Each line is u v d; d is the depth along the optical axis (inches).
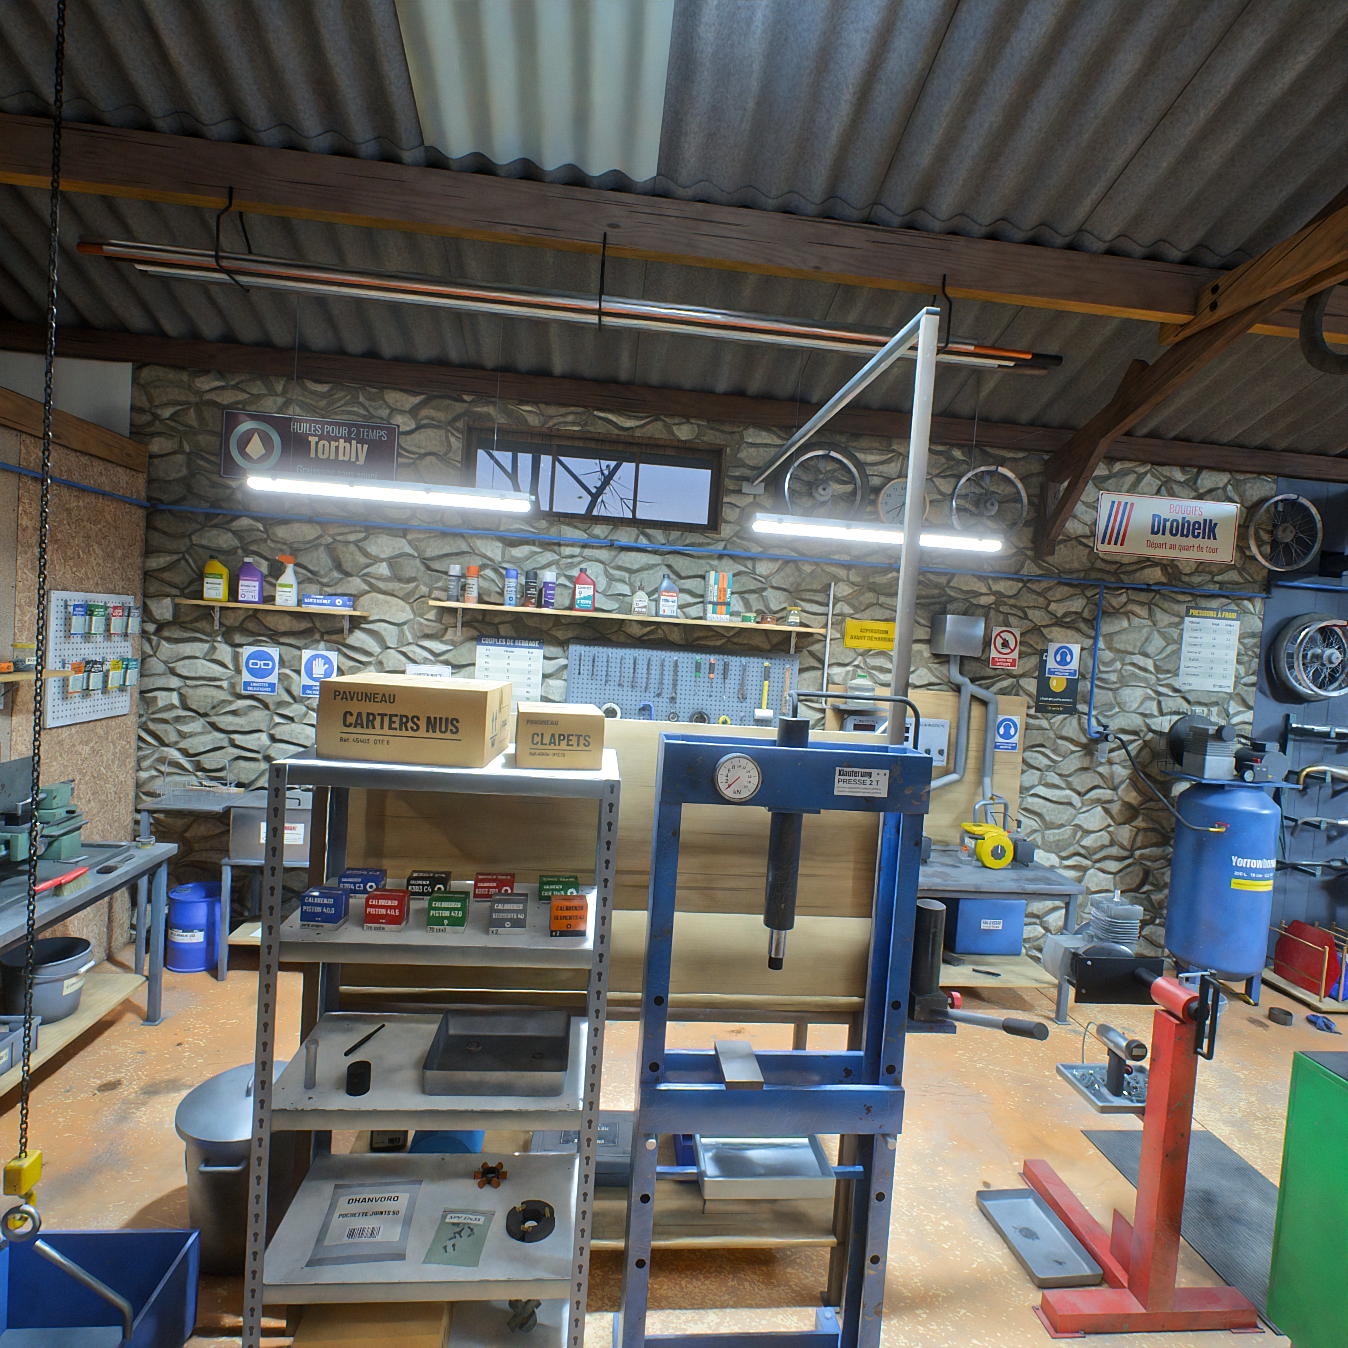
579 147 115.93
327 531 163.71
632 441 171.02
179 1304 74.14
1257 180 118.18
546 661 169.74
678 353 159.33
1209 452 180.54
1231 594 183.19
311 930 62.32
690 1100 67.32
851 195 121.98
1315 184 118.43
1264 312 123.04
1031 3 95.94
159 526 160.28
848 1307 75.31
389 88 107.23
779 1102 68.16
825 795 67.17
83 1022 118.16
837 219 126.47
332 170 116.74
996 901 170.66
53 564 133.70
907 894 69.30
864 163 116.58
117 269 141.49
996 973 160.13
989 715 177.15
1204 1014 82.34
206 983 148.88
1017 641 180.32
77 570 139.91
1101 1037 92.71
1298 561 186.80
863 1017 84.44
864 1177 74.79
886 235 125.79
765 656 173.86
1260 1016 166.40
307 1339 64.48
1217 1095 134.30
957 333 148.94
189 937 152.41
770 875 69.69
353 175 117.08
